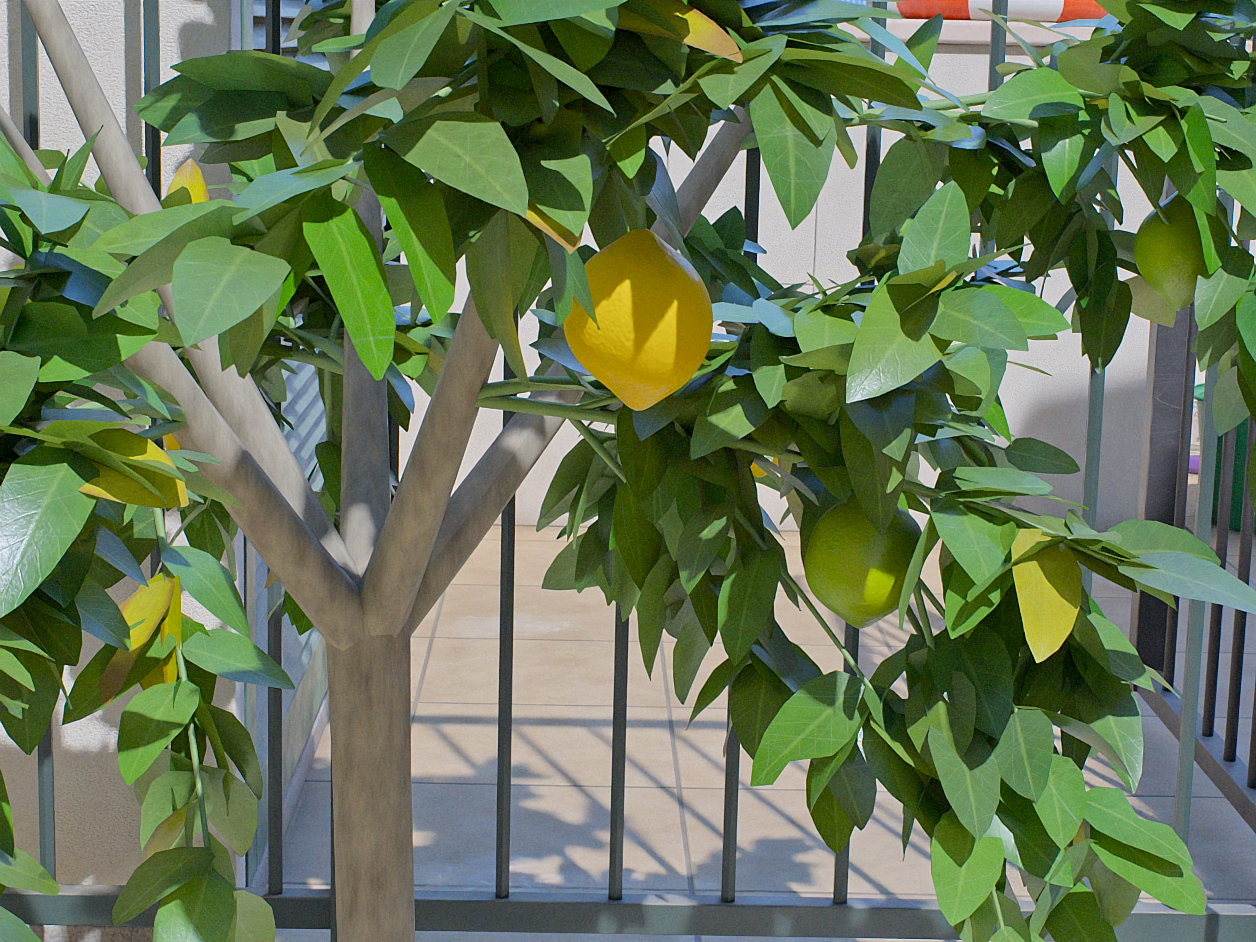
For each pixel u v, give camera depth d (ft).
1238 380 4.874
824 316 3.883
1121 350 13.404
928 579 12.455
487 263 2.779
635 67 2.833
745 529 4.077
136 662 3.750
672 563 4.268
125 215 3.089
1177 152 4.464
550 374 4.755
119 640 3.421
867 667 10.681
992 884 3.695
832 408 3.731
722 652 10.876
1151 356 9.584
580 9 2.597
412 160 2.560
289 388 8.203
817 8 2.978
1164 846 3.776
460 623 11.283
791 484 4.412
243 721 7.127
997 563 3.686
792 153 2.824
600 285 3.058
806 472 4.251
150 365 4.062
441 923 6.735
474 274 2.866
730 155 4.873
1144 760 9.398
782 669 4.206
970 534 3.724
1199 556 3.771
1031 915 4.103
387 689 4.585
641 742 9.465
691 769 9.134
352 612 4.522
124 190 4.539
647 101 2.988
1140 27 4.790
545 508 5.067
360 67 2.634
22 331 3.231
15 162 3.356
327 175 2.548
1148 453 9.602
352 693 4.580
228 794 3.646
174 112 3.449
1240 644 8.453
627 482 4.009
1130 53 4.908
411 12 2.617
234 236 2.496
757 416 3.865
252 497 4.280
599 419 4.157
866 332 3.400
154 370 4.070
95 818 7.006
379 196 2.559
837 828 4.370
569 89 2.813
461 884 7.844
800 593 4.001
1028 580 3.611
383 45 2.590
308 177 2.561
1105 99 4.732
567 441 13.440
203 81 3.421
